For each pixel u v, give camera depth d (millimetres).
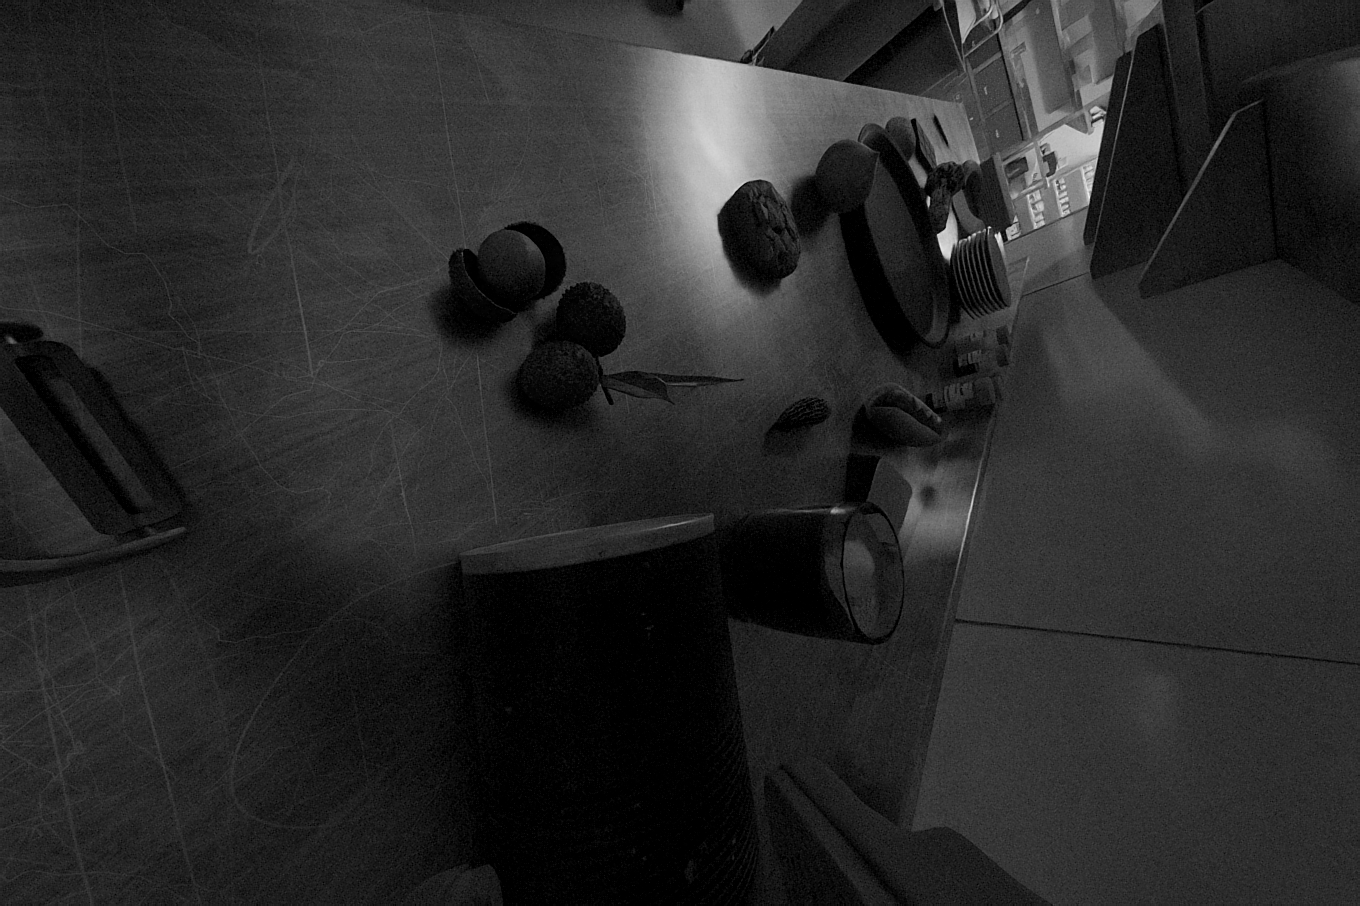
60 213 123
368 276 173
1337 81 455
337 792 144
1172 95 790
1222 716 265
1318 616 284
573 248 244
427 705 165
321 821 140
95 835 112
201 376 137
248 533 139
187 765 123
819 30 1683
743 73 412
